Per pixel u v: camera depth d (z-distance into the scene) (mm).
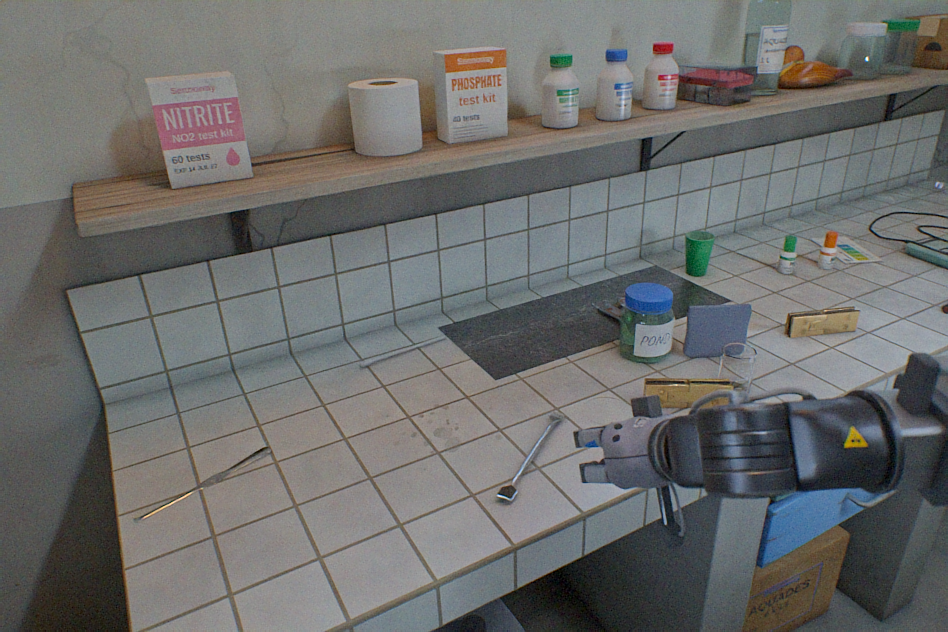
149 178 958
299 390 1101
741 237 1641
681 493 918
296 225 1134
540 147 1072
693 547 1149
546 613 1539
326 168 975
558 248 1419
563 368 1134
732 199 1627
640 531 1279
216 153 911
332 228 1168
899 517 1540
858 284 1386
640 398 666
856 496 1279
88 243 991
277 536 816
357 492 880
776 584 1509
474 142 1090
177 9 936
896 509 1541
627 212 1476
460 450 950
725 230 1658
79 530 1150
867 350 1153
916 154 1939
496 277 1368
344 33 1056
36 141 914
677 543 640
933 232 1629
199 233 1063
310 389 1102
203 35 963
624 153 1422
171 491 894
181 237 1052
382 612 720
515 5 1177
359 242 1192
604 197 1428
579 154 1366
